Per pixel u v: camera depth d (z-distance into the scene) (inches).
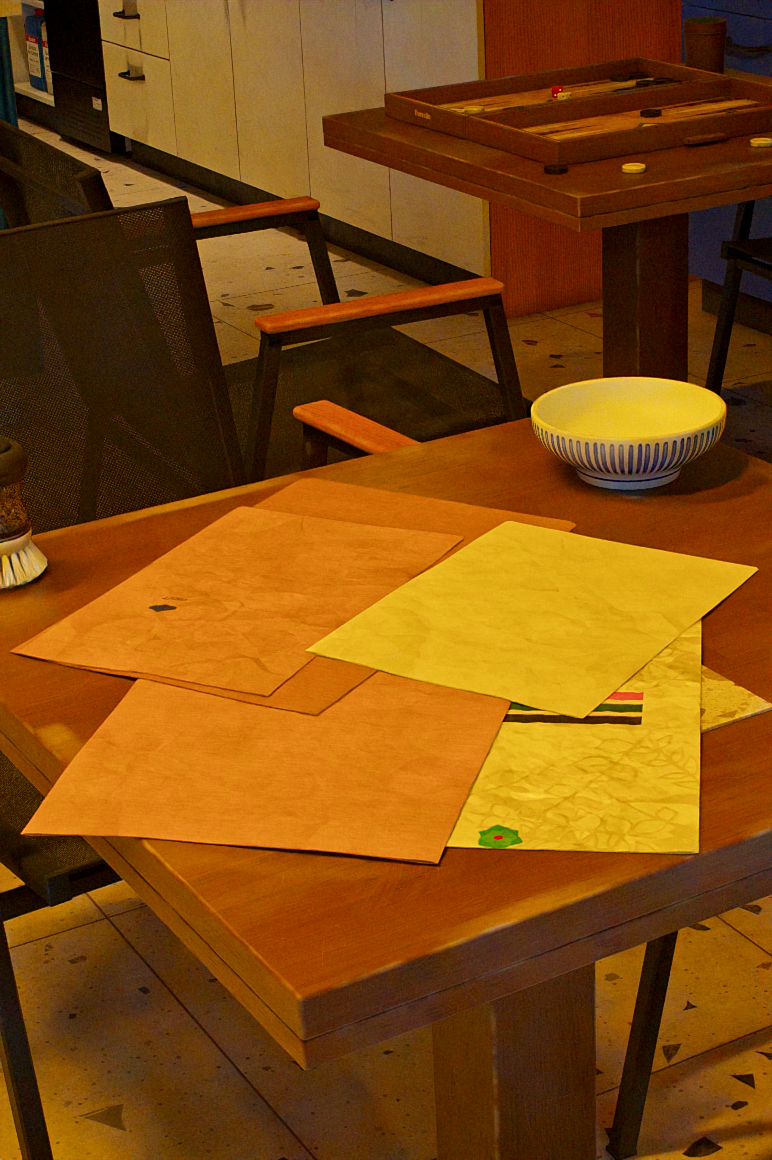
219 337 188.84
